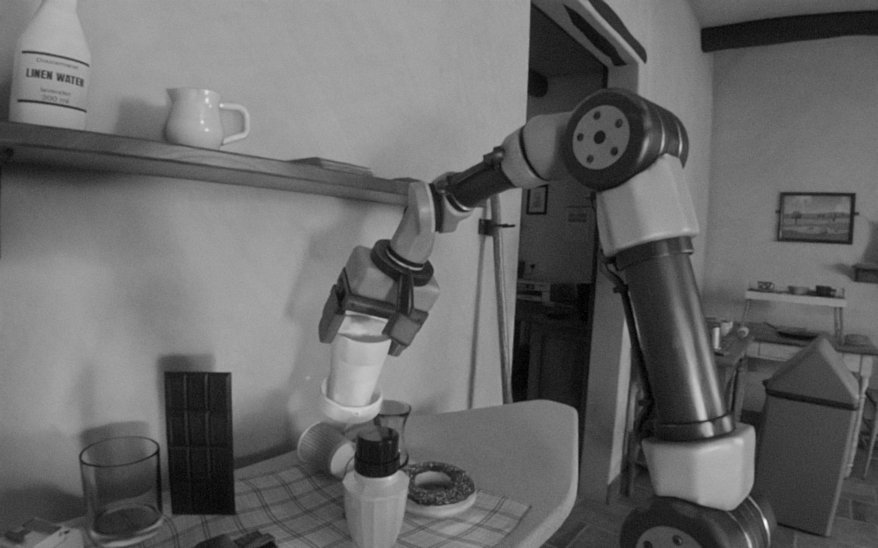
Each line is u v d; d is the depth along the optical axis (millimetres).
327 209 826
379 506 449
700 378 266
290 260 778
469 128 1114
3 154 394
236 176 589
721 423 259
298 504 565
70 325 545
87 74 457
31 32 407
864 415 2765
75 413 554
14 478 501
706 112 3173
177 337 649
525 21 1265
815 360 1867
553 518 565
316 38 774
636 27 1955
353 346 516
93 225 556
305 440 651
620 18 1805
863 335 2745
